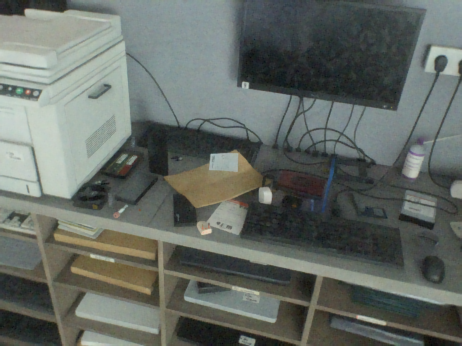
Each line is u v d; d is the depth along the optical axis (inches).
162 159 56.21
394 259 45.79
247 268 54.15
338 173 60.85
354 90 55.09
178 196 52.93
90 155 54.16
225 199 53.37
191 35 60.44
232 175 58.39
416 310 49.98
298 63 55.00
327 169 59.58
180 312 58.06
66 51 45.43
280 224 49.24
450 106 57.10
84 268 61.93
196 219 49.47
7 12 61.03
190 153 61.93
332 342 55.86
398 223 52.20
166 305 58.86
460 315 51.06
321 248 46.78
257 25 53.74
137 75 65.71
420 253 47.95
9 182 51.23
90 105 51.95
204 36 60.07
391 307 51.07
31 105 42.83
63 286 61.43
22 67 43.30
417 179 60.81
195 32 60.08
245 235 47.84
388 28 50.36
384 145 62.13
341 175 59.08
